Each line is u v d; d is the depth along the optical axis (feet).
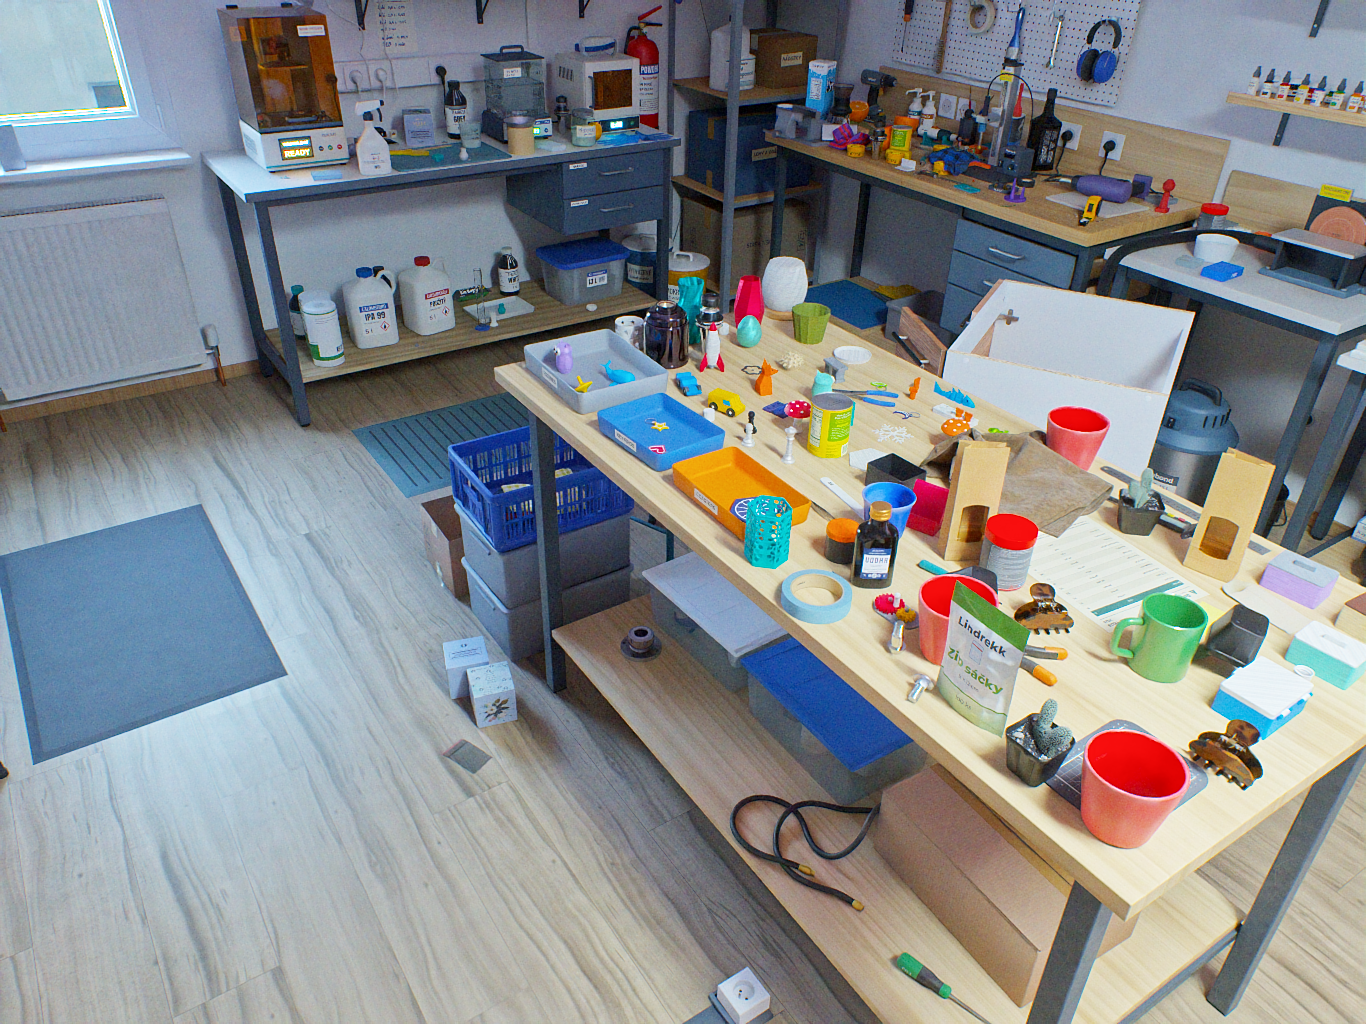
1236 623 4.460
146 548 10.361
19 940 6.690
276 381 13.708
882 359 7.498
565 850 7.341
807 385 7.100
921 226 14.649
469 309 14.311
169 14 11.576
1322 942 6.877
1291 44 10.055
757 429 6.533
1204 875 7.297
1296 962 6.746
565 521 8.602
